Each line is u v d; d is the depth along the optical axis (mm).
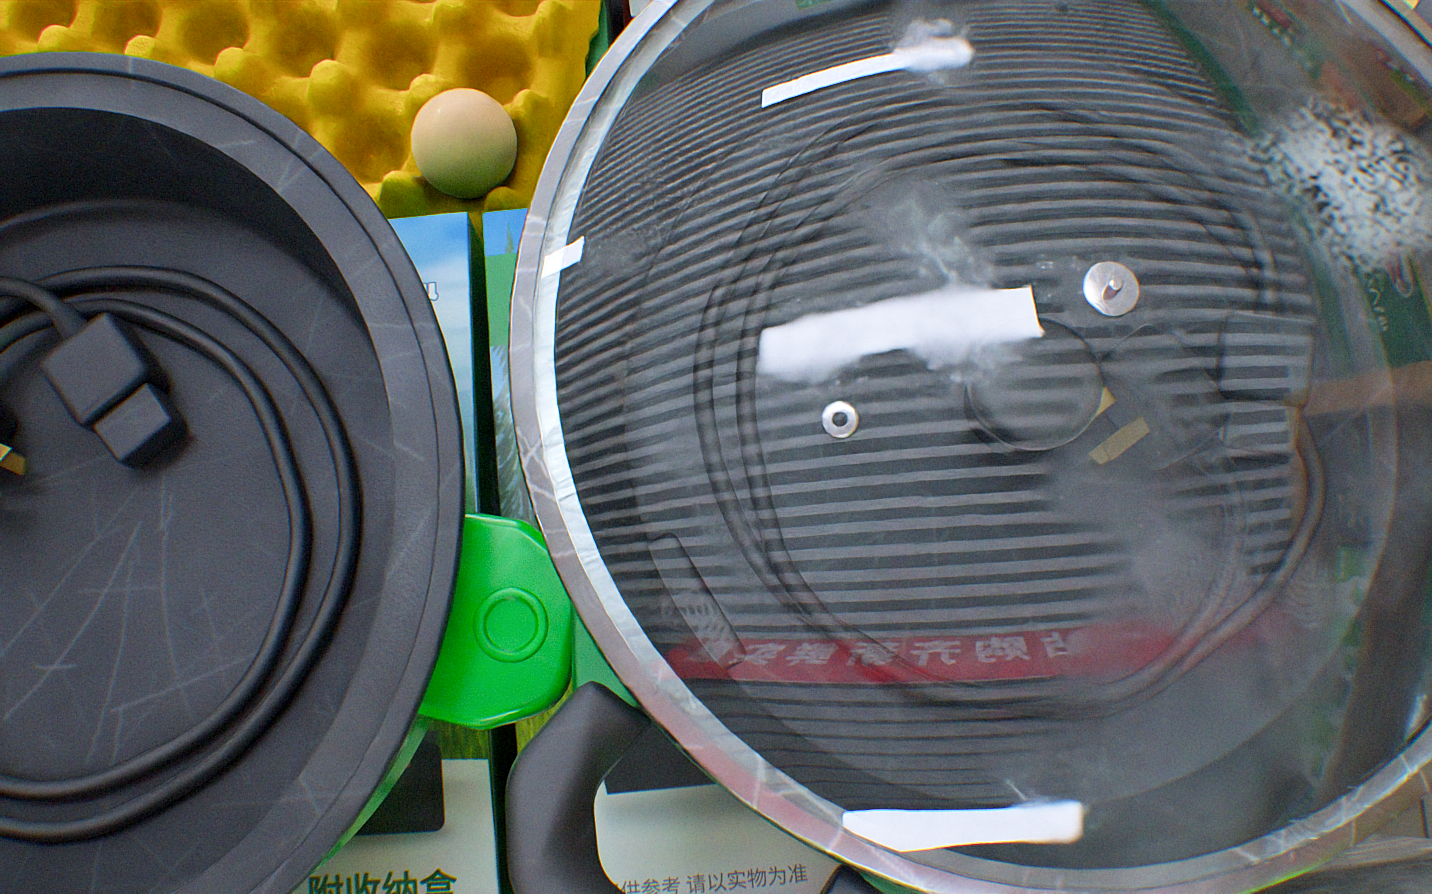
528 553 383
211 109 396
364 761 347
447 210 566
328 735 350
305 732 411
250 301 446
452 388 372
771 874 450
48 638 418
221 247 451
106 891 398
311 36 601
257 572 423
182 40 591
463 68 586
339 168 388
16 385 439
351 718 352
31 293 431
